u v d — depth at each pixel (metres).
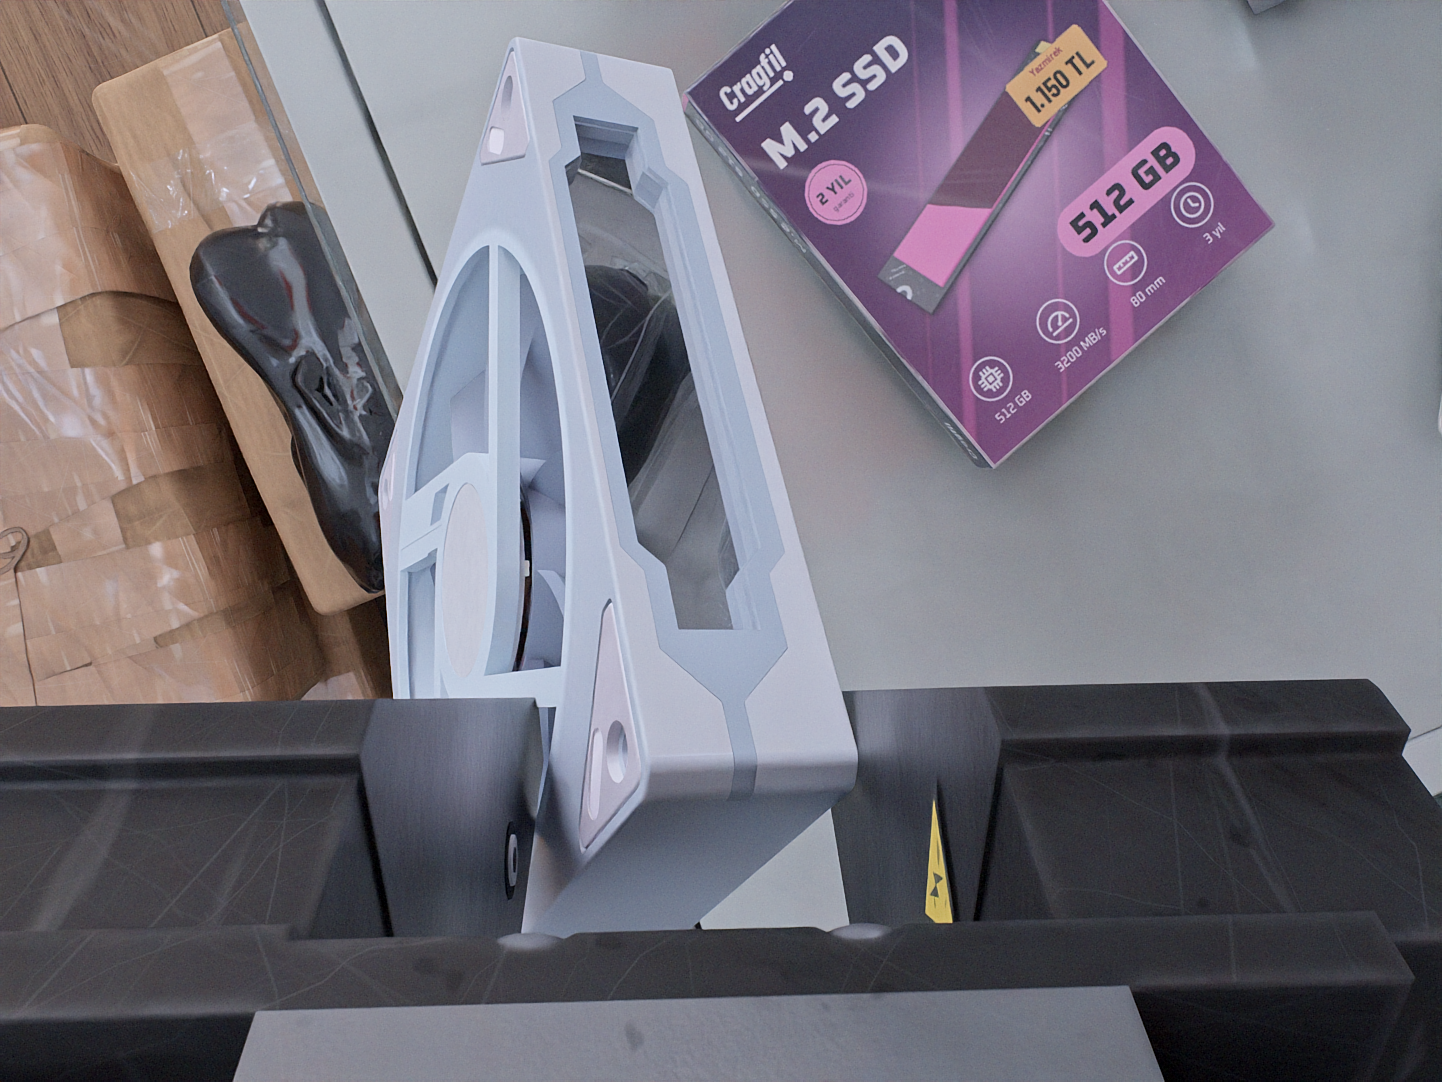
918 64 0.305
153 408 0.895
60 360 0.871
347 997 0.058
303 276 0.880
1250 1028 0.060
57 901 0.067
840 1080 0.054
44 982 0.058
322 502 0.896
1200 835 0.071
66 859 0.069
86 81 1.228
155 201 0.928
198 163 0.928
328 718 0.077
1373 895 0.068
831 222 0.307
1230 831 0.072
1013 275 0.312
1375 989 0.059
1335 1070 0.062
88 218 0.896
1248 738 0.076
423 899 0.092
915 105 0.306
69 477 0.878
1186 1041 0.061
